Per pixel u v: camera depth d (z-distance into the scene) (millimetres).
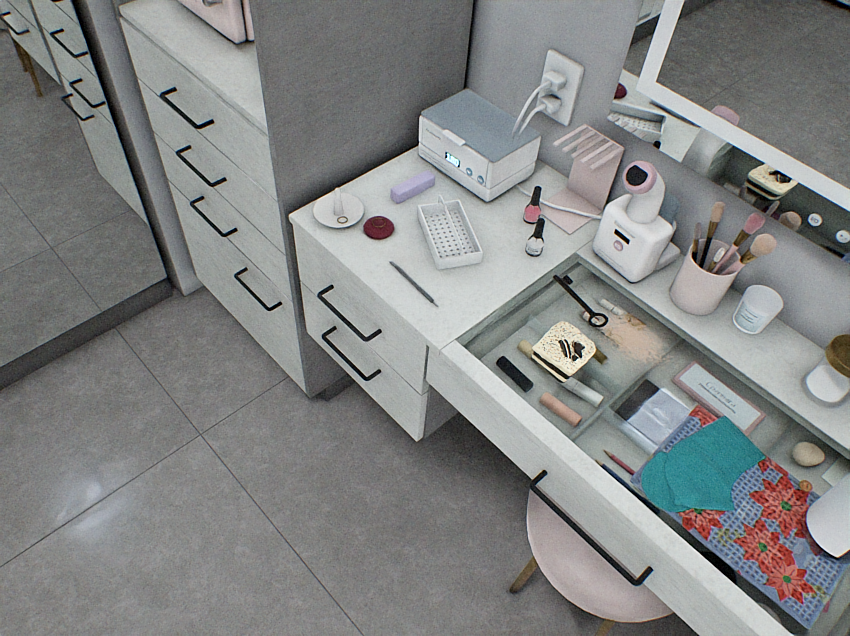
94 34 1457
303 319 1559
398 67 1260
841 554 881
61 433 1816
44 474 1743
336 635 1541
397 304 1151
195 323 2061
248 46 1324
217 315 2083
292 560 1640
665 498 952
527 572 1500
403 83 1297
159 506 1706
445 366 1122
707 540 920
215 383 1935
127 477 1749
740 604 872
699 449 1000
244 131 1235
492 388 1057
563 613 1593
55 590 1570
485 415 1106
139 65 1469
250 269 1624
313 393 1807
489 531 1707
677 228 1234
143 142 1683
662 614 1205
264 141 1193
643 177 1026
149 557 1628
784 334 1150
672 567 925
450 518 1723
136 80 1535
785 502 959
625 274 1191
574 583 1211
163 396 1901
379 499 1745
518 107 1373
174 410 1875
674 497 943
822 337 1125
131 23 1399
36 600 1554
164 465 1774
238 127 1246
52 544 1635
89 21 1437
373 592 1603
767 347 1131
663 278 1216
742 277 1183
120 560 1620
